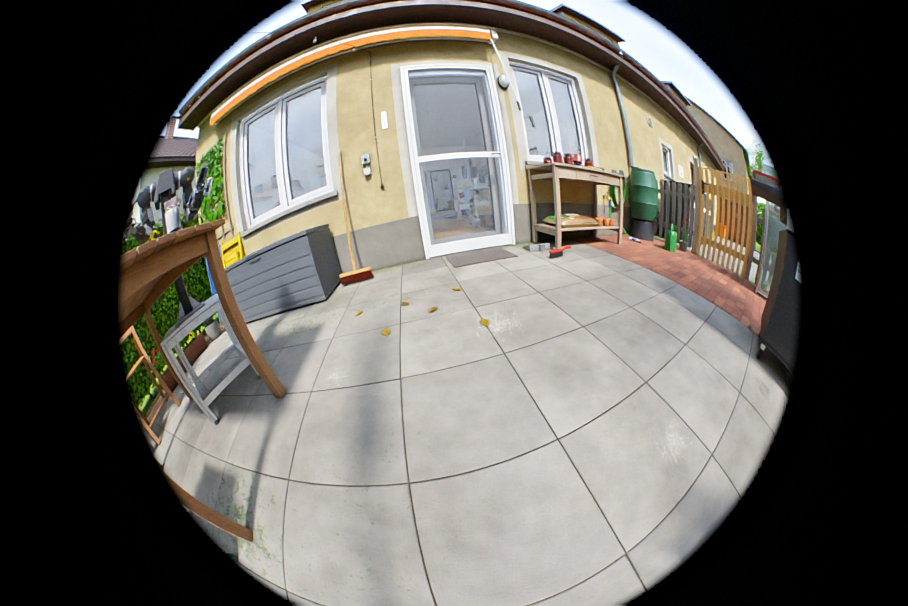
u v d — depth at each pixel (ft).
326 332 3.586
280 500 0.839
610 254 5.730
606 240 7.465
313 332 3.632
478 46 3.791
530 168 6.181
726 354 1.292
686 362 1.621
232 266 3.656
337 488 1.149
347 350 3.023
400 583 0.445
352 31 2.210
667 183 5.863
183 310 1.217
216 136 2.284
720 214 11.201
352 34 2.181
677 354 1.799
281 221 5.250
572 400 1.802
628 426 1.329
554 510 0.914
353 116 4.459
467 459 1.464
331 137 4.591
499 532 0.849
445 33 2.962
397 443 1.645
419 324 3.494
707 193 3.705
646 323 2.541
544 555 0.596
